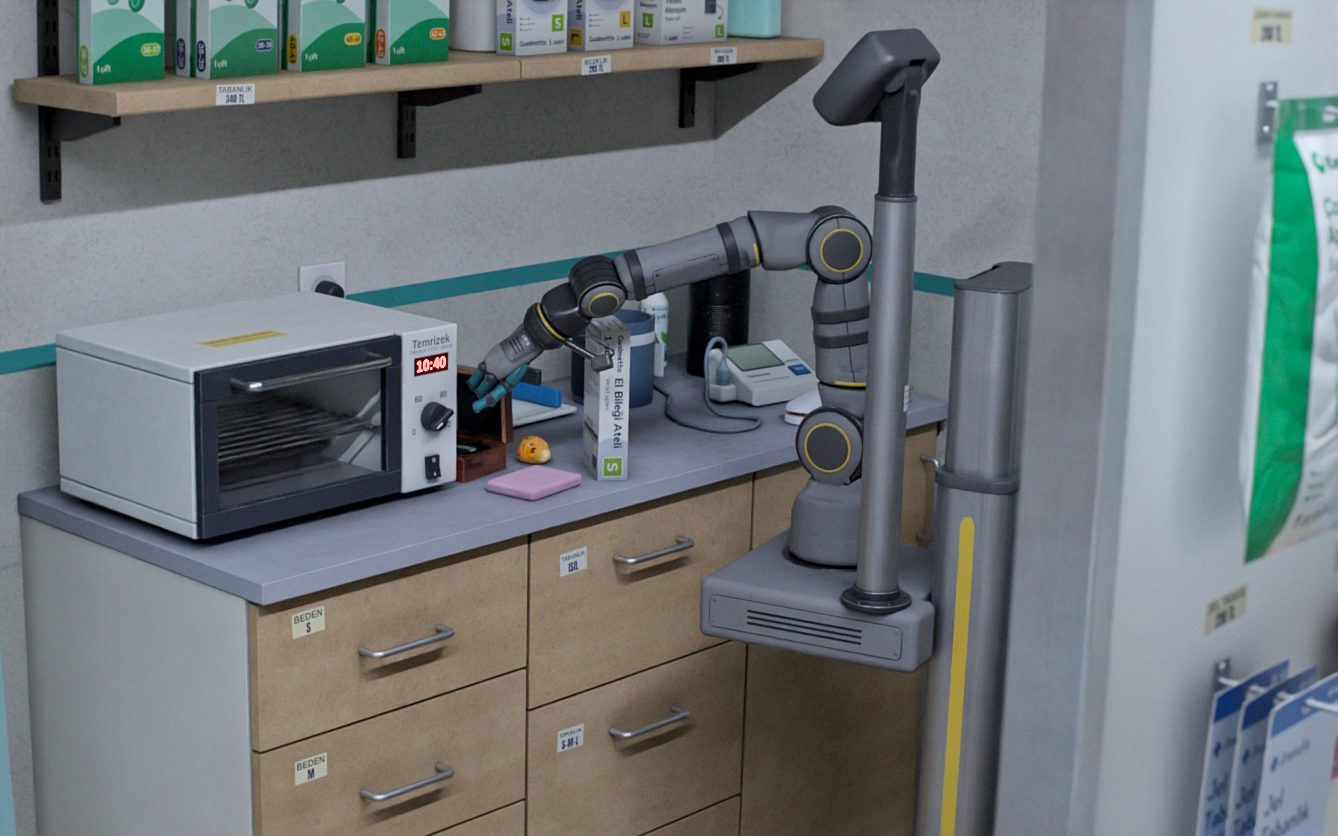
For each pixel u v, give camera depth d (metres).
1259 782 1.604
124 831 3.017
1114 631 1.506
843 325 3.063
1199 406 1.539
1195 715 1.615
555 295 3.036
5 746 2.673
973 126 3.620
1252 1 1.502
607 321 3.212
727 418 3.560
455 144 3.538
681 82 3.884
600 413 3.174
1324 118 1.607
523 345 3.051
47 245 3.028
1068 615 1.470
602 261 3.021
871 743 3.747
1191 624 1.585
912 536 3.729
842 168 3.805
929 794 3.045
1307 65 1.575
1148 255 1.455
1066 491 1.457
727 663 3.431
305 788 2.852
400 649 2.884
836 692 3.650
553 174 3.705
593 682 3.217
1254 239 1.557
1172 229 1.472
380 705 2.923
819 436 3.088
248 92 2.926
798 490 3.485
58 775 3.107
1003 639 2.977
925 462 3.720
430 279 3.549
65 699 3.063
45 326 3.048
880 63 2.775
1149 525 1.516
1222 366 1.553
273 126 3.274
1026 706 1.502
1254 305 1.496
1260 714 1.582
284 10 3.058
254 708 2.781
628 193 3.842
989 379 2.910
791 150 3.870
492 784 3.101
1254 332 1.497
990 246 3.634
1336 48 1.604
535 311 3.040
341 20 3.090
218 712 2.828
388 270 3.482
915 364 3.766
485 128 3.578
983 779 3.013
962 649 2.983
